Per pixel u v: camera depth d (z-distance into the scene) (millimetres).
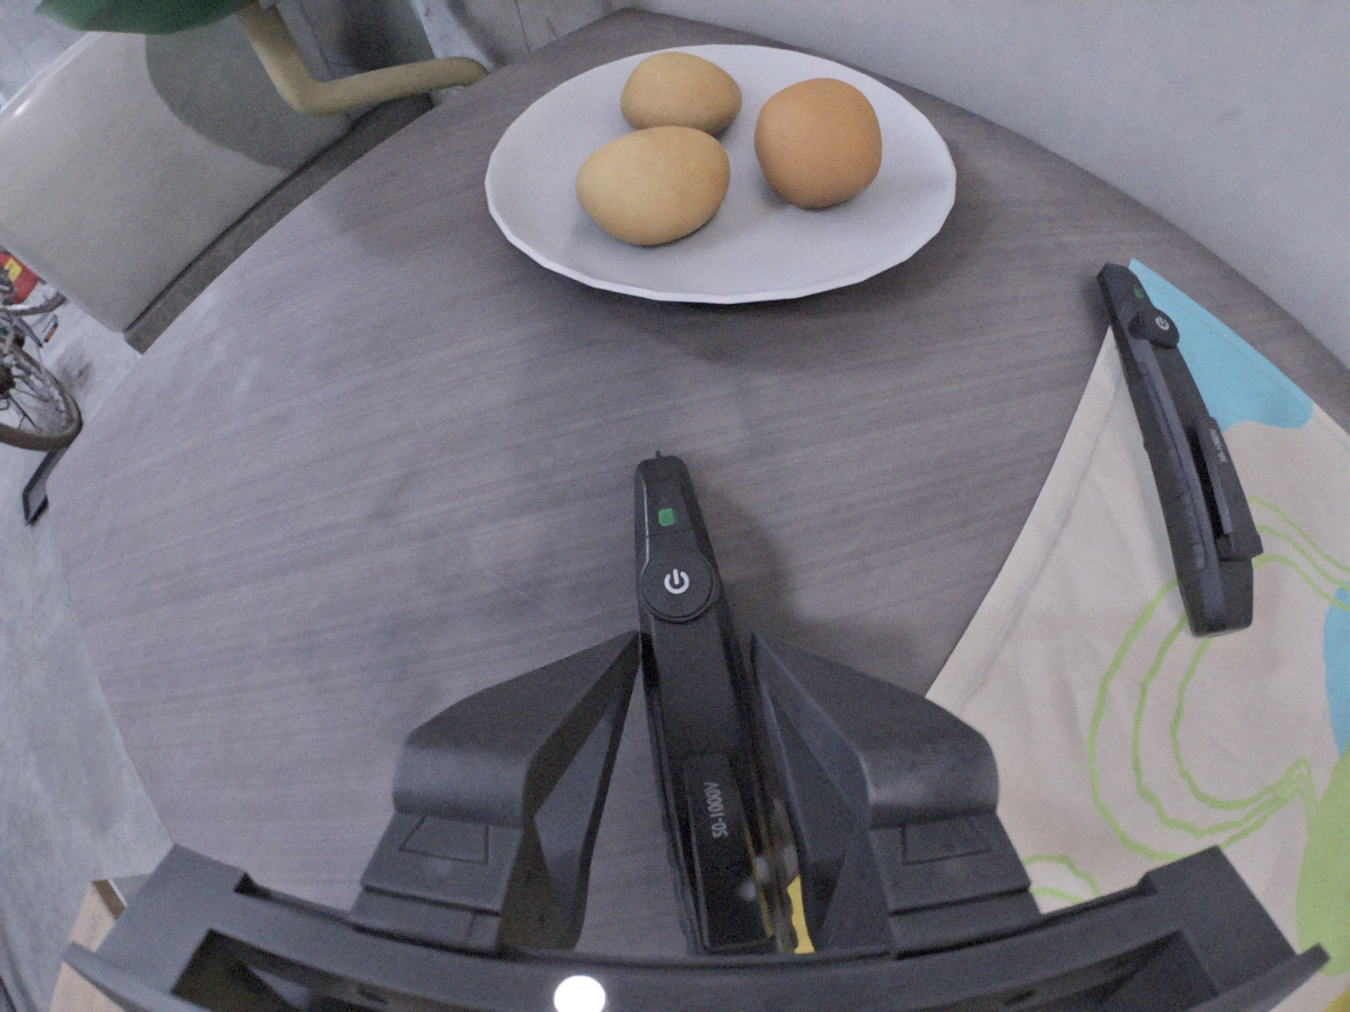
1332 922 87
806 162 183
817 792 98
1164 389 152
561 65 290
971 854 57
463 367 193
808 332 191
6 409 905
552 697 88
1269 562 145
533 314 201
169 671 150
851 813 94
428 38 483
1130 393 171
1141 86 180
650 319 196
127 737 139
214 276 497
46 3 116
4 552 1014
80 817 722
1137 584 147
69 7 128
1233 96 148
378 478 176
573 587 158
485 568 162
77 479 188
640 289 175
